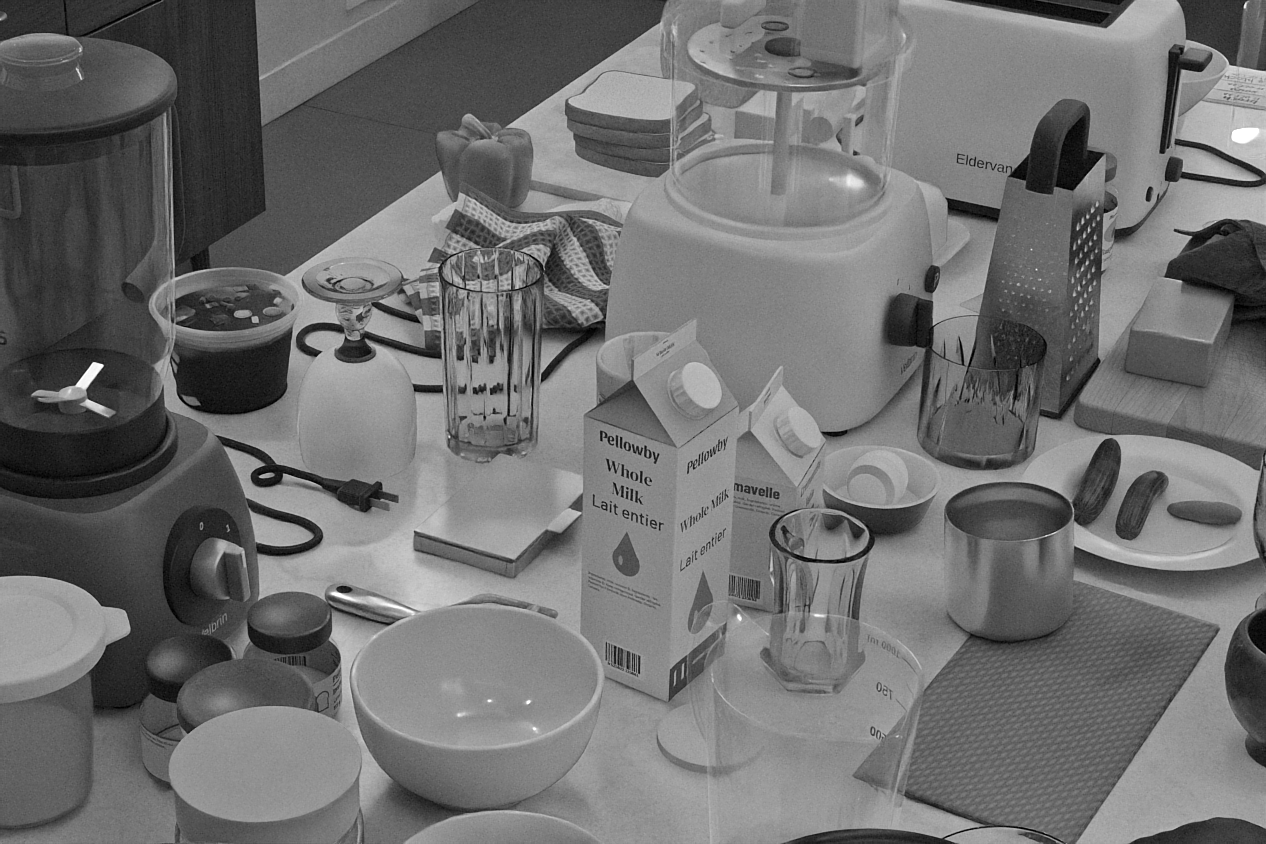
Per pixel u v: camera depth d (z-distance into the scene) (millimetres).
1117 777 1475
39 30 3402
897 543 1710
